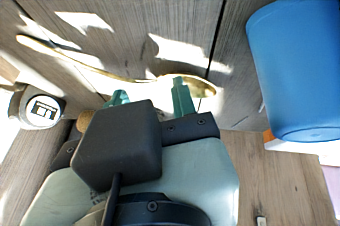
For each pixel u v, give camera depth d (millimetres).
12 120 270
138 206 60
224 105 309
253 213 1457
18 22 171
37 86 293
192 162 77
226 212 77
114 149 63
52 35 183
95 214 60
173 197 68
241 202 1491
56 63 228
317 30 111
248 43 173
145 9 147
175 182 71
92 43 190
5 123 328
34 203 75
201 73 226
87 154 63
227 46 179
